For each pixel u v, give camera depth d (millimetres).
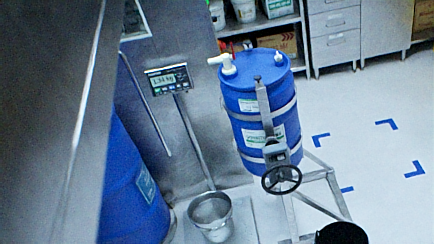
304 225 2901
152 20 2171
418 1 3841
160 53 2308
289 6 3563
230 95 2046
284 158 2089
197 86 2506
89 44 265
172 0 2122
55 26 219
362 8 3555
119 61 2290
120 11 364
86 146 221
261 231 2904
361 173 3171
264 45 3855
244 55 2191
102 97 265
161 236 2708
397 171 3148
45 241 161
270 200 3083
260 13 3681
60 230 175
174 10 2159
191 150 2849
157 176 2950
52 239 170
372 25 3691
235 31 3525
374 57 4196
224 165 3015
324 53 3787
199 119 2681
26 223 152
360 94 3818
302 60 3987
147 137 2692
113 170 2199
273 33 3821
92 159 225
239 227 2887
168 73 2329
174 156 2854
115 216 2357
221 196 2792
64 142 197
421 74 3928
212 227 2642
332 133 3504
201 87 2517
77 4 260
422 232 2767
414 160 3205
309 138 3491
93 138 234
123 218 2398
